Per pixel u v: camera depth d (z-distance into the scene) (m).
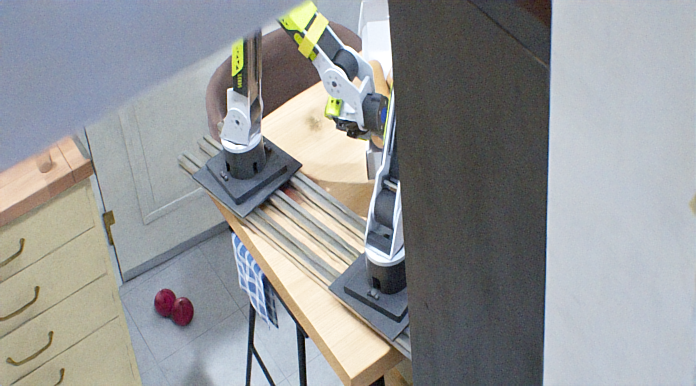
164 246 3.901
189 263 3.920
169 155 3.732
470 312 1.674
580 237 1.313
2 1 0.510
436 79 1.518
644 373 1.291
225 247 3.953
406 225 1.774
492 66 1.377
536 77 1.298
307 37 2.111
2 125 0.535
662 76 1.084
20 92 0.534
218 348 3.640
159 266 3.926
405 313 2.104
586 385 1.419
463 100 1.471
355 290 2.143
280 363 3.569
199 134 3.755
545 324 1.462
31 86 0.536
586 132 1.230
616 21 1.118
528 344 1.543
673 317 1.203
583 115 1.224
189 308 3.689
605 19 1.132
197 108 3.704
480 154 1.480
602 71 1.166
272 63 2.921
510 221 1.470
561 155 1.290
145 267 3.895
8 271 2.858
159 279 3.883
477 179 1.511
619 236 1.241
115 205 3.719
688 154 1.089
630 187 1.192
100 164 3.618
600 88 1.179
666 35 1.059
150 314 3.776
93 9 0.539
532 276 1.468
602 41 1.149
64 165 2.838
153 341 3.693
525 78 1.320
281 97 2.967
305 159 2.502
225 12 0.586
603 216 1.256
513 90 1.353
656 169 1.142
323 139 2.542
